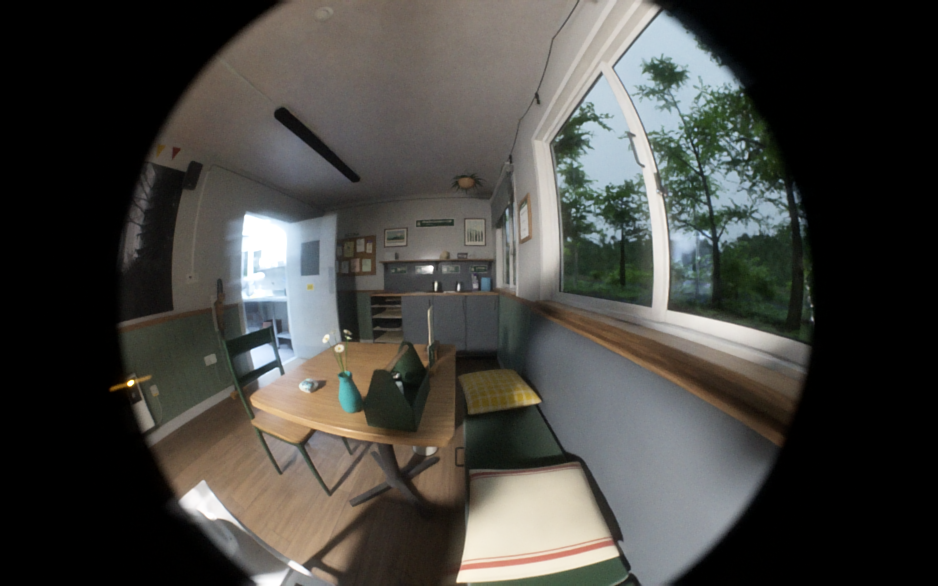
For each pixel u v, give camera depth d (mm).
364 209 2965
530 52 560
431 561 360
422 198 2977
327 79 597
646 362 348
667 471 183
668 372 276
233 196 1046
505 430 759
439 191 2888
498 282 2744
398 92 915
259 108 507
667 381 281
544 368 968
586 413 558
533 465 547
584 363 635
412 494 712
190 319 666
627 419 371
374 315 2663
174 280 467
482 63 698
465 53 617
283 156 1224
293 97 608
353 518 509
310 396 482
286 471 627
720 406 124
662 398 282
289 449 808
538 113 893
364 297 3122
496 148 1740
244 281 2908
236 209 1141
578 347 691
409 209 2992
